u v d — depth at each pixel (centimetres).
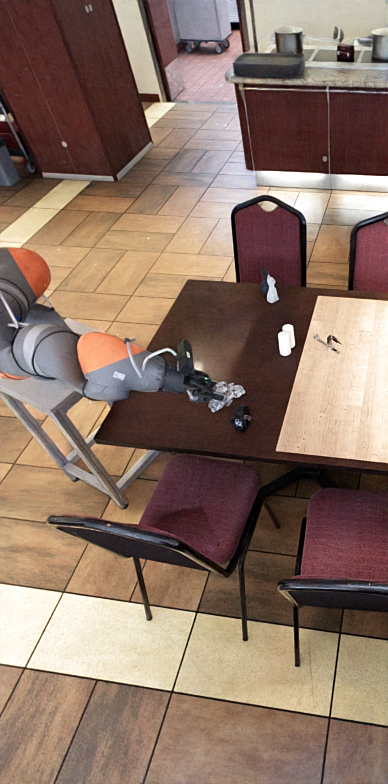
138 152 478.8
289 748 159.2
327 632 183.3
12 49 374.7
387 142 386.3
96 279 340.2
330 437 148.1
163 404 157.6
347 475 230.0
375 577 148.1
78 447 178.8
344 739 160.8
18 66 383.4
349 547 154.2
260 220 219.0
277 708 166.9
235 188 434.4
